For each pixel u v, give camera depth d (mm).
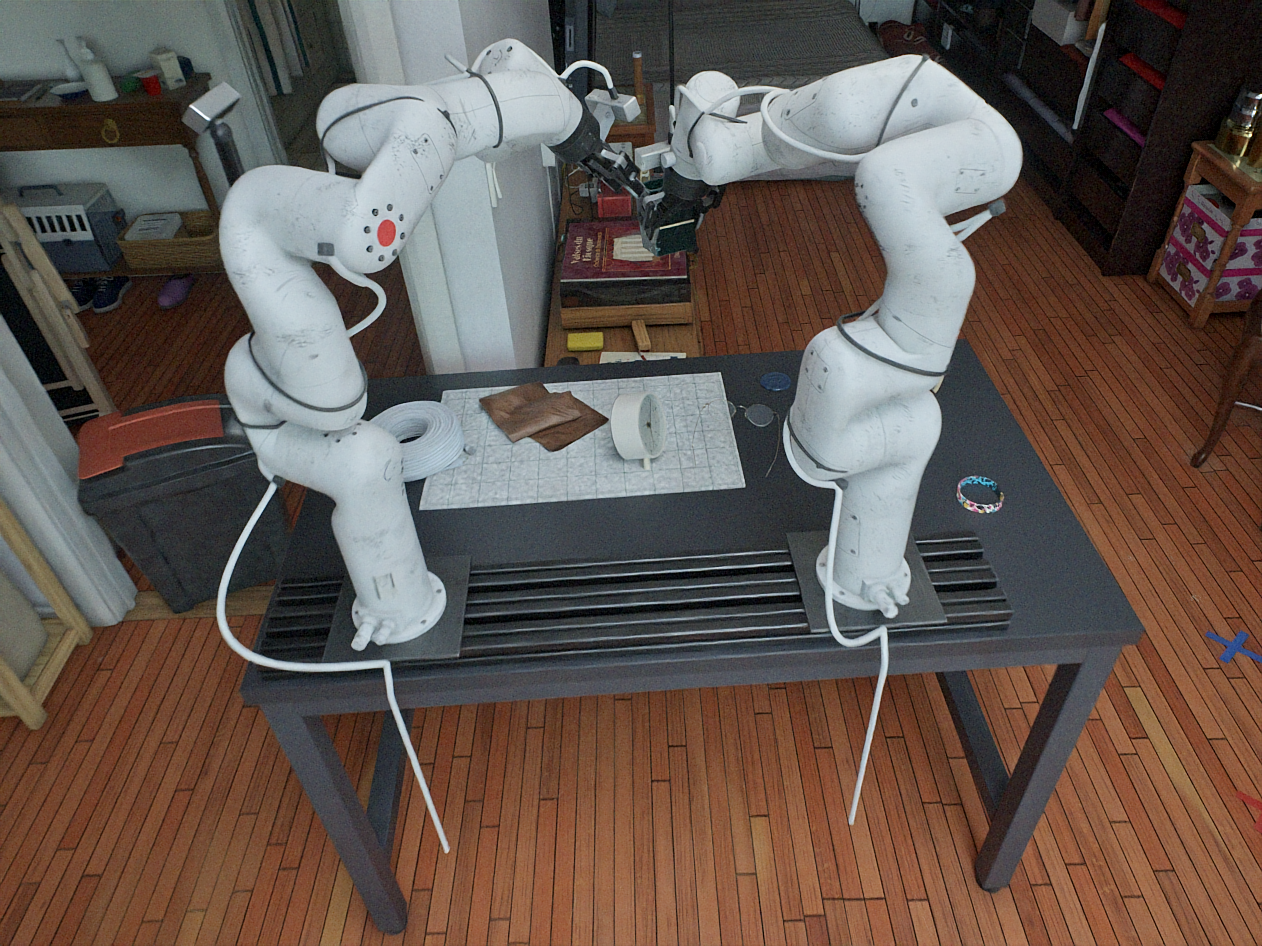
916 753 1959
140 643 2297
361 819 1500
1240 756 1923
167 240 3411
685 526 1396
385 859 1621
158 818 1931
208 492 2183
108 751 2062
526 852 1833
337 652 1184
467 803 1920
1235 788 1872
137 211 3642
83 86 3161
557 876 1793
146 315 3560
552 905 1753
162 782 1995
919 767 1934
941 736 1988
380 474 1032
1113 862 1766
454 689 1222
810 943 1677
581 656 1208
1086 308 3276
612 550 1364
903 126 931
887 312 933
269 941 1727
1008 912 1704
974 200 888
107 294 3592
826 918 1709
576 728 2045
